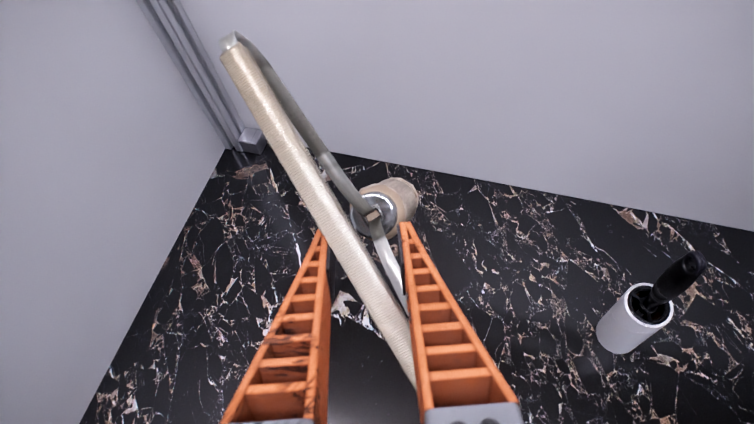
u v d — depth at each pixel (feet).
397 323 0.527
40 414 1.670
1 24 1.290
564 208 2.109
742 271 1.897
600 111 1.667
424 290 0.476
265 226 2.212
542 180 2.092
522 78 1.644
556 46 1.496
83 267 1.732
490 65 1.636
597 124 1.723
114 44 1.666
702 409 1.674
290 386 0.391
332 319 1.967
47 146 1.499
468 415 0.359
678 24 1.319
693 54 1.382
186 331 2.001
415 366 0.444
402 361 0.530
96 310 1.833
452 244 2.078
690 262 1.289
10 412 1.553
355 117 2.094
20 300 1.513
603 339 1.779
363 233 0.750
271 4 1.683
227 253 2.162
